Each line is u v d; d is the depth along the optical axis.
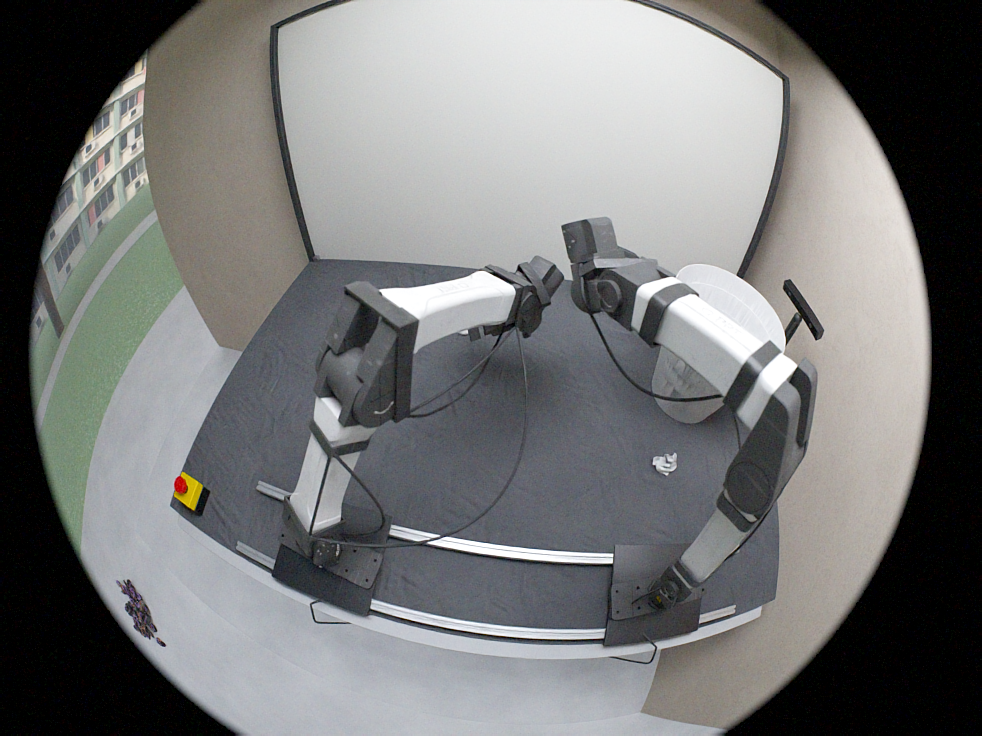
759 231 0.729
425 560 0.535
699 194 0.738
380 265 1.089
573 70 0.583
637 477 0.634
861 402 0.356
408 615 0.450
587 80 0.596
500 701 0.775
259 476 0.614
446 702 0.768
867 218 0.266
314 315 0.936
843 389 0.444
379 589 0.492
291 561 0.484
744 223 0.749
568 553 0.525
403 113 0.728
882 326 0.275
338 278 1.048
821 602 0.201
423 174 0.859
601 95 0.618
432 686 0.822
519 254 1.009
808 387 0.200
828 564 0.272
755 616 0.364
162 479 1.242
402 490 0.622
